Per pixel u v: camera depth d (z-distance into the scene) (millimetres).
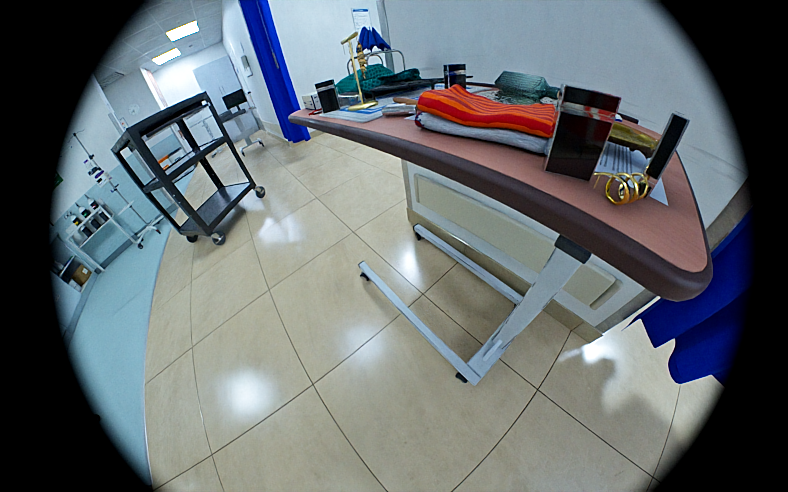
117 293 1173
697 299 276
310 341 816
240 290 1049
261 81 2156
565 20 238
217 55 3320
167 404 576
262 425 572
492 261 871
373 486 436
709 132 147
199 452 457
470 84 455
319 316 896
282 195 1742
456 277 951
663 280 69
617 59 217
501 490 380
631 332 600
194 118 3721
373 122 266
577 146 108
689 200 94
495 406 569
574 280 557
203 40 2593
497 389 606
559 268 301
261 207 1665
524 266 744
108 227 1509
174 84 2982
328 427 577
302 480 443
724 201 163
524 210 130
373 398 643
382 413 604
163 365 719
